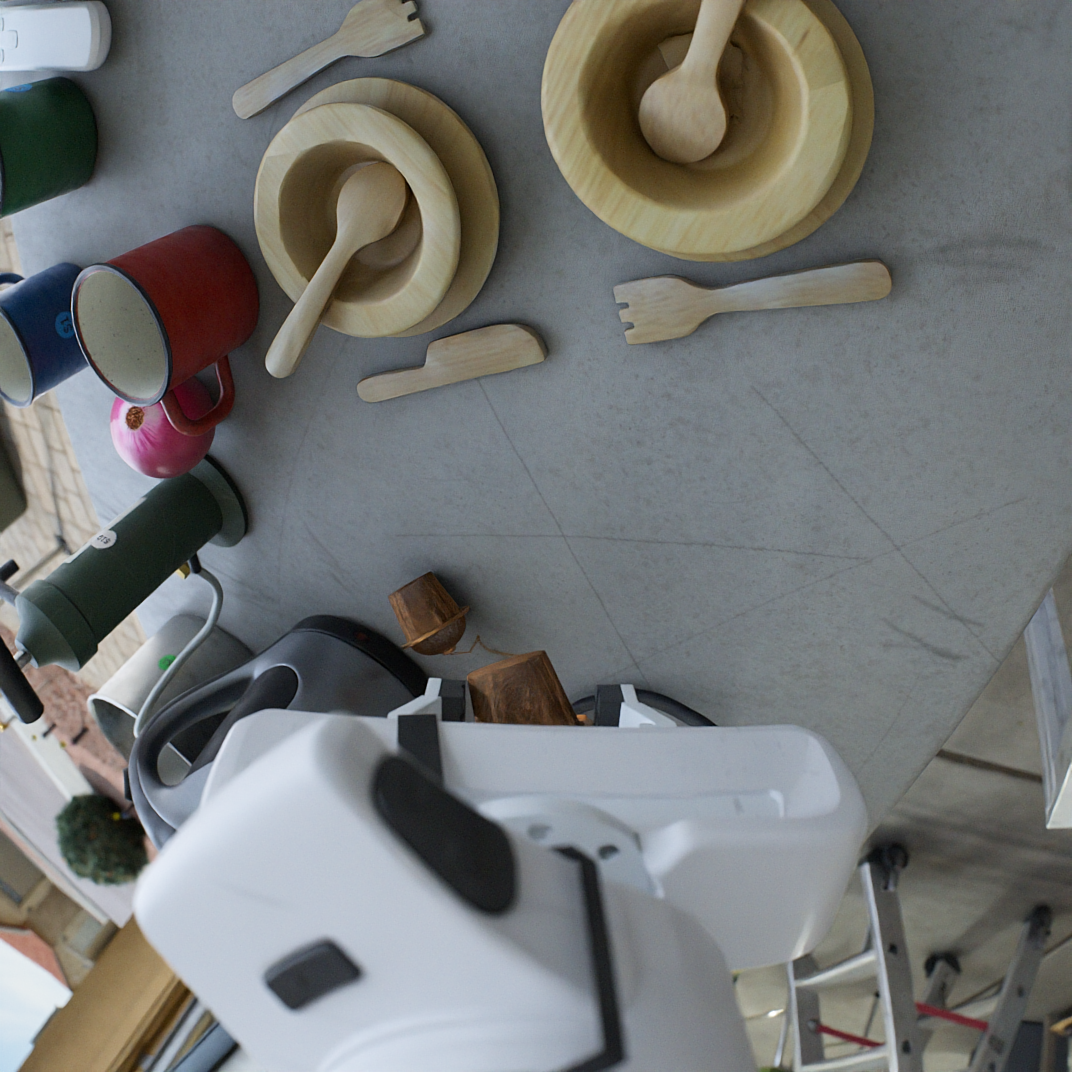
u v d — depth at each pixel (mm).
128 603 440
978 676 347
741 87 230
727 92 231
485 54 268
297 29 287
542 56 260
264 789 103
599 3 211
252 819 102
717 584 385
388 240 328
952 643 343
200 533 496
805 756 210
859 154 226
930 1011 1299
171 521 473
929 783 1404
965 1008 1431
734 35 216
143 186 378
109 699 562
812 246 265
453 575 466
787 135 222
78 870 4663
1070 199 206
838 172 233
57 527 2401
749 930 169
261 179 305
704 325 305
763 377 308
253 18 289
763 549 360
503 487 406
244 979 105
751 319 295
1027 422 264
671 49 228
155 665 599
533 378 357
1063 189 206
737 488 346
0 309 382
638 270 303
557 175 290
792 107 215
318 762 102
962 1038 2156
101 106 353
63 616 391
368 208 308
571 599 436
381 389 389
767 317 291
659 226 254
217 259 362
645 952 112
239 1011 106
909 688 372
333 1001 101
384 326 329
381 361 388
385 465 432
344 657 514
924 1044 1540
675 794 196
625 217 257
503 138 289
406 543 466
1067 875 1396
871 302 268
